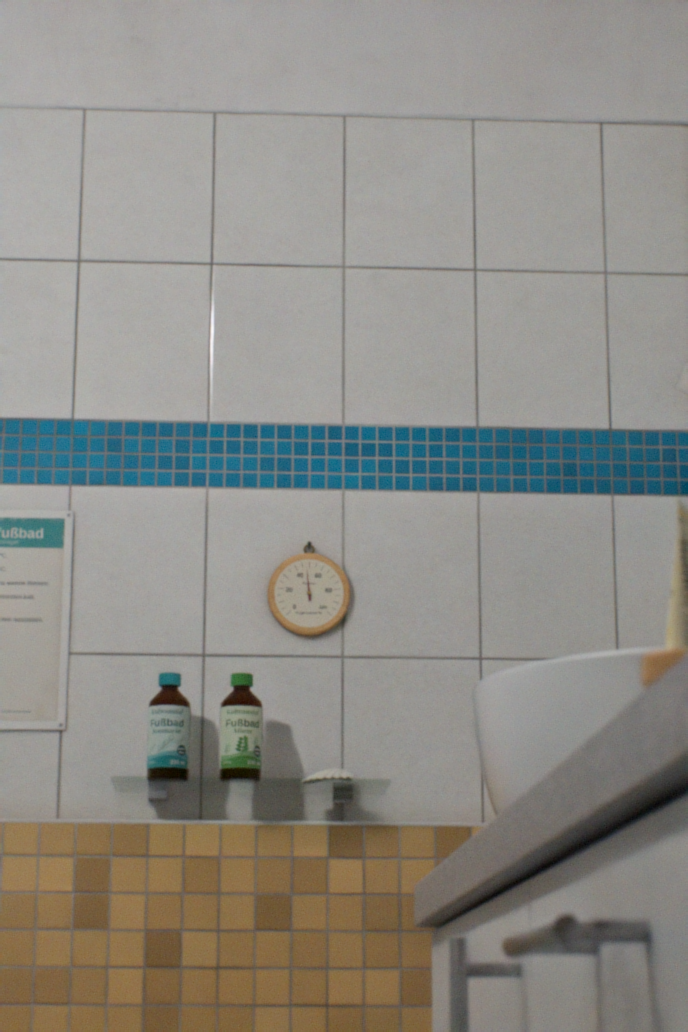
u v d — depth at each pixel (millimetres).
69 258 3079
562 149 3169
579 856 1051
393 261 3107
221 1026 2777
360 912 2825
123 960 2791
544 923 886
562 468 3041
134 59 3169
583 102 3193
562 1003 1097
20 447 3003
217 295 3078
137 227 3098
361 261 3104
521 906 1259
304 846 2843
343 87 3177
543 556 3004
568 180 3157
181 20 3190
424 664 2954
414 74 3189
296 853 2840
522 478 3032
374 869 2841
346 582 2962
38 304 3058
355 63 3188
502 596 2985
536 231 3132
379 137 3157
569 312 3102
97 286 3071
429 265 3109
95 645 2934
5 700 2902
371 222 3121
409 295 3095
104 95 3151
